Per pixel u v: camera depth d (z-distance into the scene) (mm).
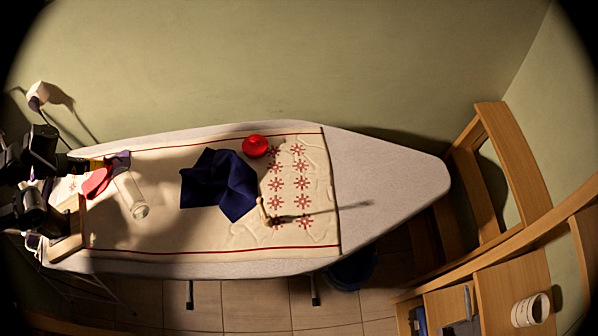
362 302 1302
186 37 535
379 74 693
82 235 531
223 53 593
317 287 1343
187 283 1312
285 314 1277
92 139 760
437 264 1174
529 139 666
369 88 737
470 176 885
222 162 603
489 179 913
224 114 773
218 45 571
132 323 1200
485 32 549
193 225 569
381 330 1228
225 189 609
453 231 1012
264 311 1282
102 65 534
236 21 524
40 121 616
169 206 589
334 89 733
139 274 514
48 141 378
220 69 633
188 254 538
